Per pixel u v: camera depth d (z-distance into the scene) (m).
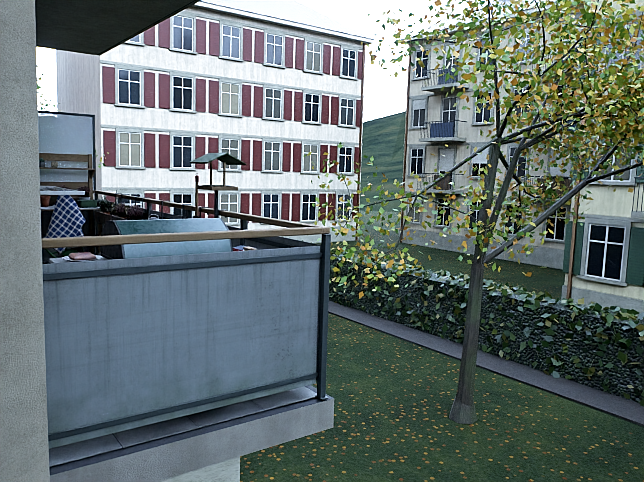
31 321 2.022
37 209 1.990
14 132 1.919
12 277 1.968
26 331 2.015
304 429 3.285
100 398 2.590
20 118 1.925
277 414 3.155
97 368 2.566
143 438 2.791
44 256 6.899
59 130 6.833
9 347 1.988
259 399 3.315
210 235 2.800
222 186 4.160
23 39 1.902
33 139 1.956
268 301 3.083
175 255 2.731
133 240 2.572
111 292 2.564
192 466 2.869
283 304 3.146
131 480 2.680
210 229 3.115
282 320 3.154
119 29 5.671
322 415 3.356
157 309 2.706
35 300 2.021
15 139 1.923
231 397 3.005
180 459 2.824
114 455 2.642
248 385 3.069
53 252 6.573
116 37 6.028
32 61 1.926
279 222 3.600
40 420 2.079
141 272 2.630
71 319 2.472
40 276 2.022
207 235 2.791
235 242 4.155
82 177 7.057
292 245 3.535
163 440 2.804
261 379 3.116
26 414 2.048
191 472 3.051
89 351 2.535
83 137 7.008
